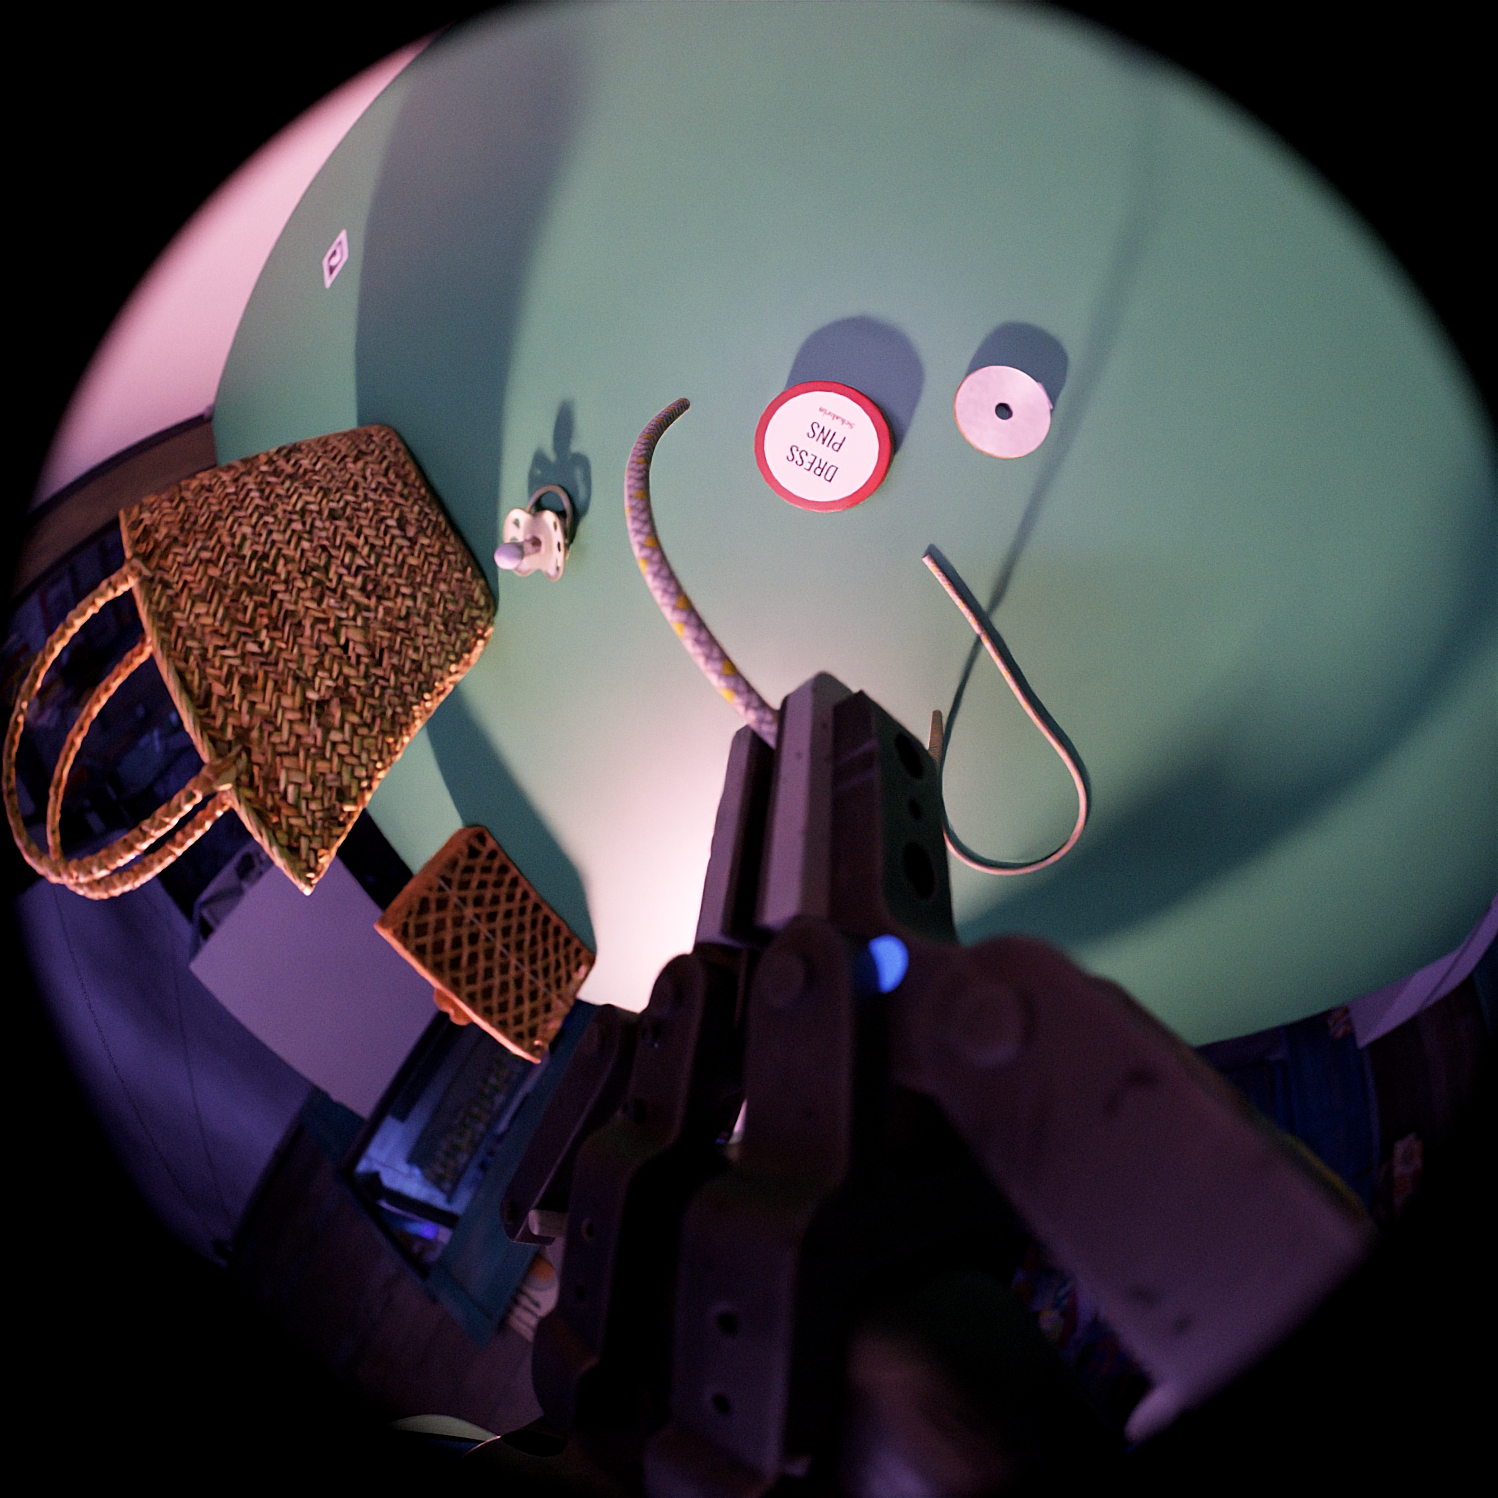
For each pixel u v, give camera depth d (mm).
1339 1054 802
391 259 154
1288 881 233
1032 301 131
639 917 500
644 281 167
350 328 193
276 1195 753
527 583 296
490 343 199
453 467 257
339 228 121
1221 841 241
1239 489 139
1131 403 142
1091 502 176
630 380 202
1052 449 169
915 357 165
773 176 120
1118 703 224
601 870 468
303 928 1277
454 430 240
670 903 460
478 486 261
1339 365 66
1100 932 319
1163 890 279
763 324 172
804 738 61
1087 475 170
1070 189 85
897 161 102
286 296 161
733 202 132
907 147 95
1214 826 238
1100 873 288
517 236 151
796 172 116
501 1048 2414
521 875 543
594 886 494
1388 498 85
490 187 124
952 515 203
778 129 99
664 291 169
